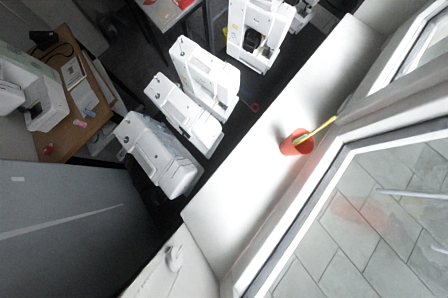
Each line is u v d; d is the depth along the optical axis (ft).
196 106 1.381
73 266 0.932
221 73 1.451
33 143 1.938
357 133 0.909
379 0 1.390
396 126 0.707
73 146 1.843
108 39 6.664
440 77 0.561
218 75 1.452
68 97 2.083
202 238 1.111
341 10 2.739
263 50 2.301
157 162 1.258
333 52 1.487
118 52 6.353
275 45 1.944
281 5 1.670
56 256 0.886
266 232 0.981
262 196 1.158
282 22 1.646
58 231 0.977
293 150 1.006
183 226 1.109
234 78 1.429
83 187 1.373
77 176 1.387
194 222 1.148
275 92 2.391
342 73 1.408
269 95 2.385
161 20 3.115
